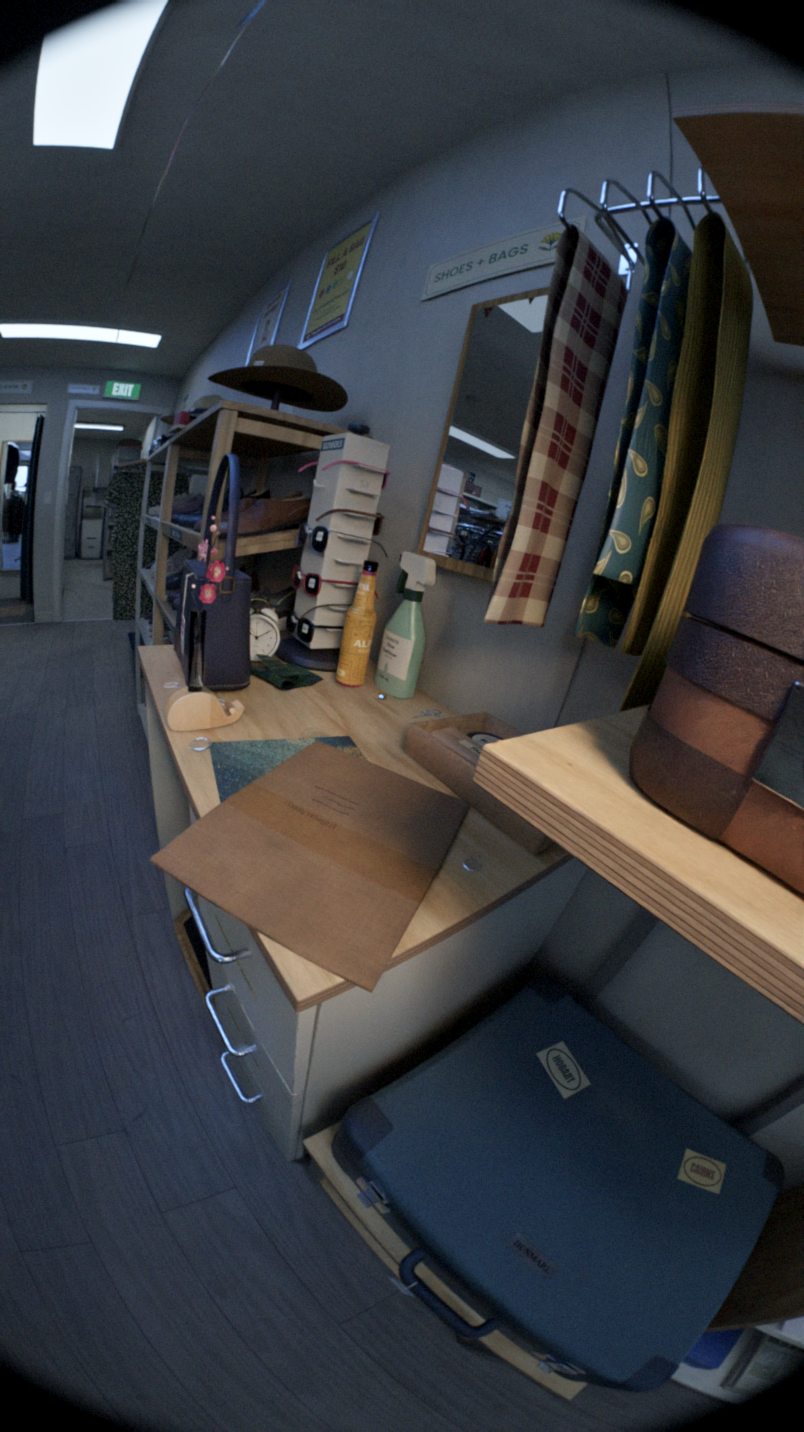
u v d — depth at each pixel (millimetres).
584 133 286
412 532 840
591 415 422
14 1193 290
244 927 348
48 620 3247
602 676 569
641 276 374
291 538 917
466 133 450
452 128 437
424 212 642
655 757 170
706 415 329
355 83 281
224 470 632
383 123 436
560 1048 459
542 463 412
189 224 875
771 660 125
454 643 786
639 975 537
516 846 454
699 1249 164
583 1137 338
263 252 1147
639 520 356
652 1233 204
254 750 516
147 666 684
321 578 770
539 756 198
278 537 898
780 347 277
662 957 509
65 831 1305
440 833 441
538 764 190
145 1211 405
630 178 294
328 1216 511
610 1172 291
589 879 607
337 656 871
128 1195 422
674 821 164
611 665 556
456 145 495
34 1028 671
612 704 561
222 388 1872
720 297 260
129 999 864
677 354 290
